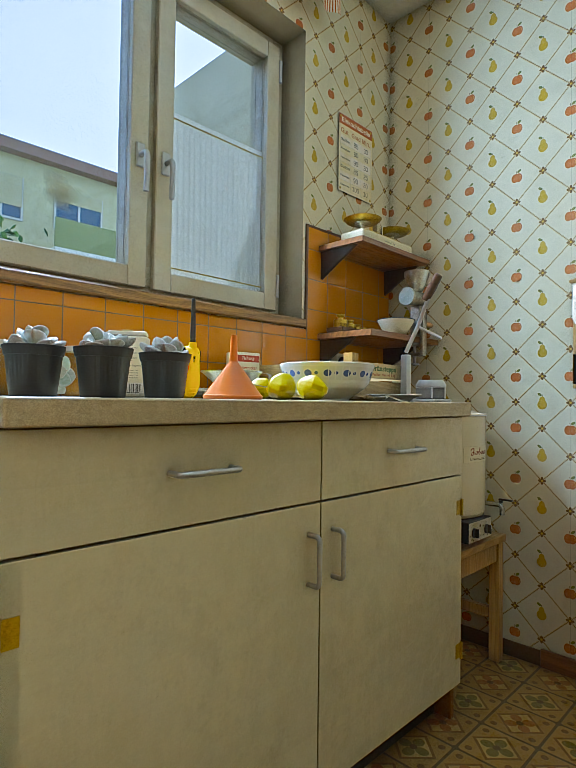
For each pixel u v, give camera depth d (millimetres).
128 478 766
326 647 1072
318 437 1059
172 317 1491
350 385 1202
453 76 2068
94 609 729
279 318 1761
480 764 1293
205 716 859
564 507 1743
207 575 864
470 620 1958
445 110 2088
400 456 1267
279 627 979
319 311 1936
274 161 1914
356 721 1140
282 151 1969
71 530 707
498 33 1945
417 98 2179
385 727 1216
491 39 1963
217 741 876
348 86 2073
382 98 2236
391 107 2268
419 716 1451
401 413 1226
